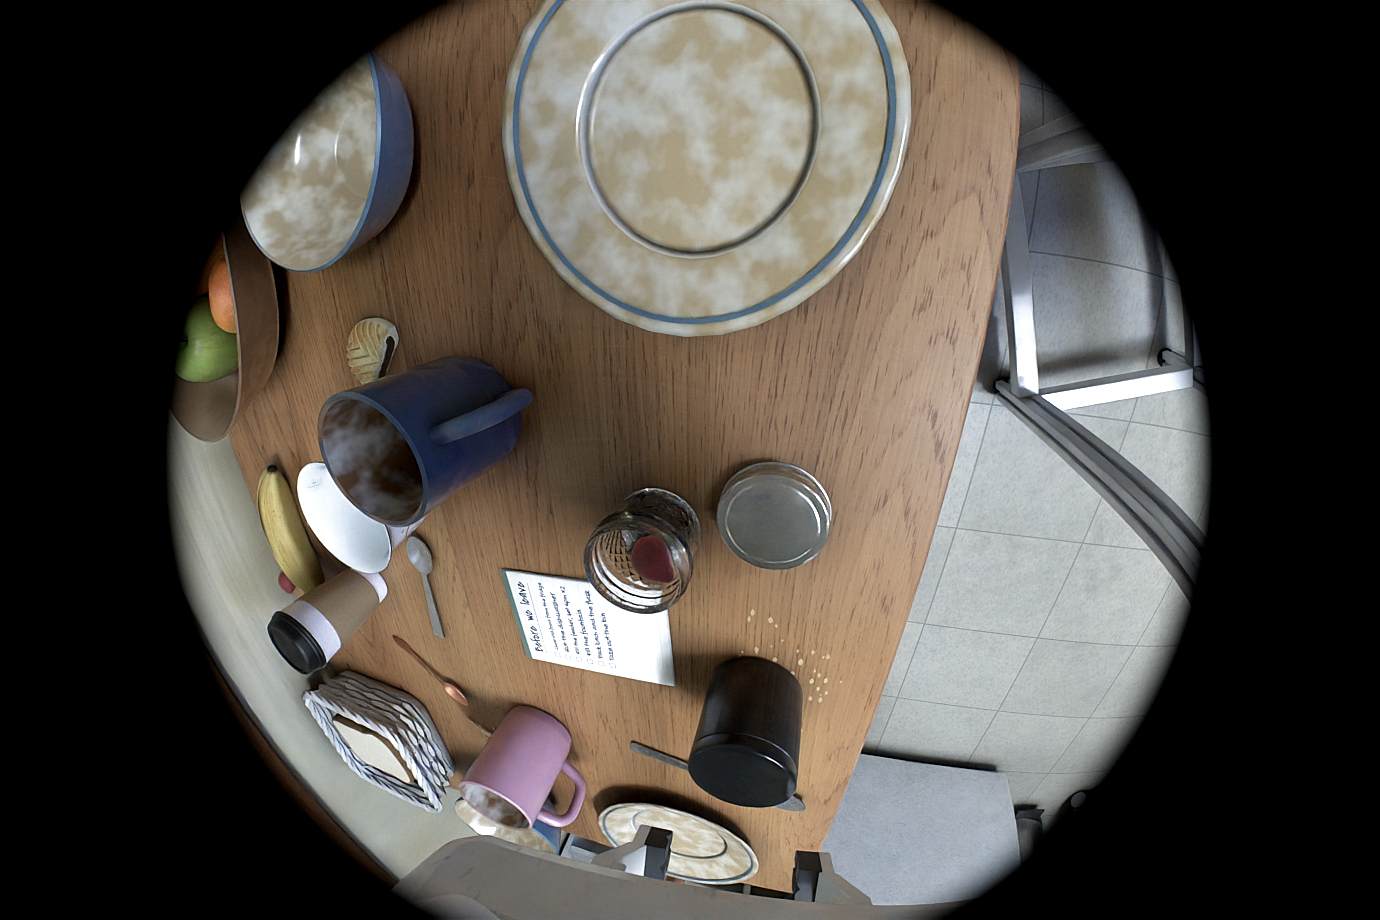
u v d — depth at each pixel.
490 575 0.390
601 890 0.129
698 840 0.499
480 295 0.281
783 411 0.263
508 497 0.346
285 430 0.389
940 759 1.363
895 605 0.298
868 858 1.081
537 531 0.353
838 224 0.202
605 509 0.326
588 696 0.429
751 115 0.201
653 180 0.224
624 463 0.306
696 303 0.234
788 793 0.290
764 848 0.481
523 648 0.423
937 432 0.245
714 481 0.294
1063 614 1.046
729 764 0.291
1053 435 0.633
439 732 0.560
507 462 0.331
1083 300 0.772
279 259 0.236
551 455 0.318
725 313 0.230
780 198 0.214
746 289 0.226
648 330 0.241
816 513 0.267
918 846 1.095
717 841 0.489
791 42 0.182
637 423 0.290
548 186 0.228
